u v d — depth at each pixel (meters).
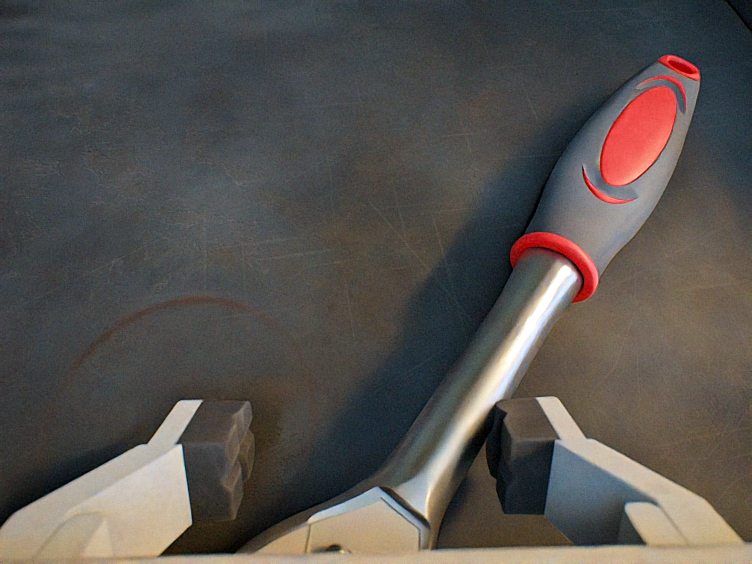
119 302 0.128
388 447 0.116
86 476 0.075
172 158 0.151
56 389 0.116
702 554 0.053
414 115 0.167
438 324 0.132
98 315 0.126
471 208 0.151
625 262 0.146
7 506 0.104
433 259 0.141
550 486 0.088
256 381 0.121
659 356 0.133
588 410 0.124
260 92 0.167
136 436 0.113
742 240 0.154
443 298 0.136
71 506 0.068
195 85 0.166
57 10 0.178
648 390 0.128
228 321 0.128
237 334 0.126
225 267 0.135
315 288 0.134
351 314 0.131
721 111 0.182
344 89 0.171
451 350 0.129
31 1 0.179
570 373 0.128
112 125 0.155
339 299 0.133
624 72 0.188
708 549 0.054
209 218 0.142
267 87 0.168
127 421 0.114
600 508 0.079
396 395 0.122
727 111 0.182
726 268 0.148
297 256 0.138
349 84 0.172
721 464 0.120
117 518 0.074
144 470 0.077
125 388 0.118
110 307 0.127
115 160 0.149
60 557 0.060
